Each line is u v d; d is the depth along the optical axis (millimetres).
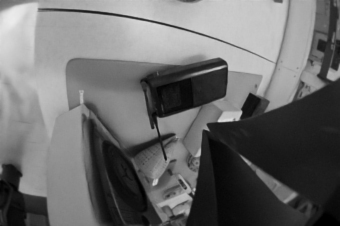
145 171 183
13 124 142
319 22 2059
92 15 115
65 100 133
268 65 353
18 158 157
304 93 3074
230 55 238
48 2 86
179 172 346
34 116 167
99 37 128
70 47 117
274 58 364
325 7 1957
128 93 169
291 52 336
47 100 121
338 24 1460
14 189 102
